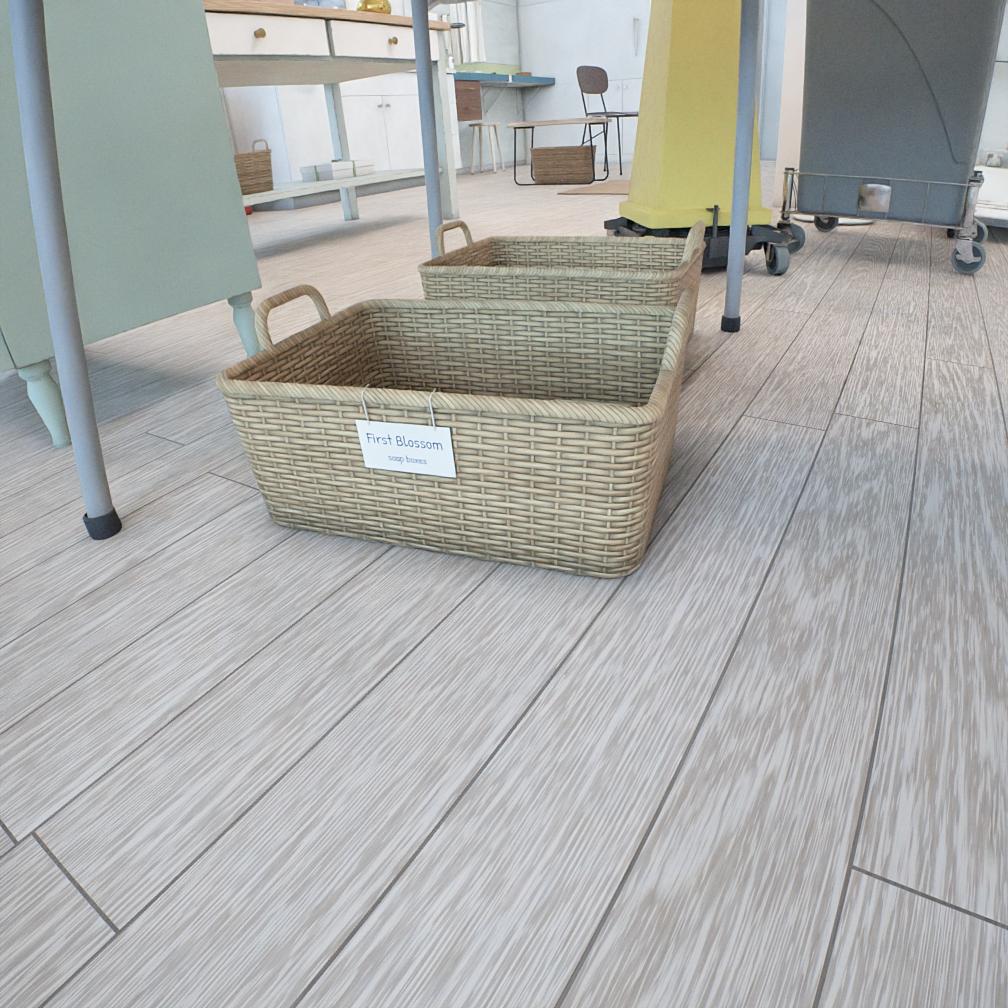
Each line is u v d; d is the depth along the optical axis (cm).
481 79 518.3
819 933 28.4
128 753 40.8
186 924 30.9
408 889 32.3
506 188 406.9
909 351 97.8
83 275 81.8
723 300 128.9
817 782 35.6
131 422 93.0
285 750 40.6
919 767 35.6
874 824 32.9
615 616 49.6
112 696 45.3
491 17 564.5
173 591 56.1
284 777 38.8
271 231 297.2
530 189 388.7
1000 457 66.6
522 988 27.8
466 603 52.2
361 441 53.3
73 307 54.9
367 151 424.6
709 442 73.9
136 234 86.4
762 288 136.7
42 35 44.8
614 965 28.3
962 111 129.7
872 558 53.1
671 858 32.7
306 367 68.4
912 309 119.0
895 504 60.0
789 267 155.0
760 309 121.9
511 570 55.5
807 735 38.5
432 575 55.7
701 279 146.4
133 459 81.4
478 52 530.0
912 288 133.8
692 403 83.9
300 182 254.1
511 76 552.8
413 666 46.5
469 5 501.1
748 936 28.8
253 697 44.7
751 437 74.3
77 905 31.7
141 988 28.1
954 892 29.0
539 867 32.9
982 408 77.9
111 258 84.4
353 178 239.2
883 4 127.9
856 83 140.5
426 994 27.8
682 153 138.6
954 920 27.9
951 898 28.8
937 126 134.7
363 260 198.5
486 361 76.5
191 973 28.8
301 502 60.6
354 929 30.6
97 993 27.8
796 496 62.5
